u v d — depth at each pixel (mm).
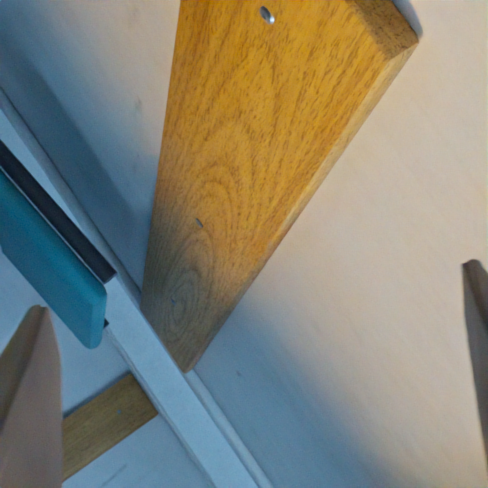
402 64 448
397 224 581
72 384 2811
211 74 644
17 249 1496
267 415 1355
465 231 509
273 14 503
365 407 882
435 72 444
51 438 171
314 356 936
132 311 2732
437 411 714
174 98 754
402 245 593
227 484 2660
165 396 2690
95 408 2786
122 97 1011
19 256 1536
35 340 167
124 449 2791
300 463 1346
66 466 2735
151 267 1337
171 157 873
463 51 414
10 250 1576
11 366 161
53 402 174
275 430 1368
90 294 1302
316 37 474
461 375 631
